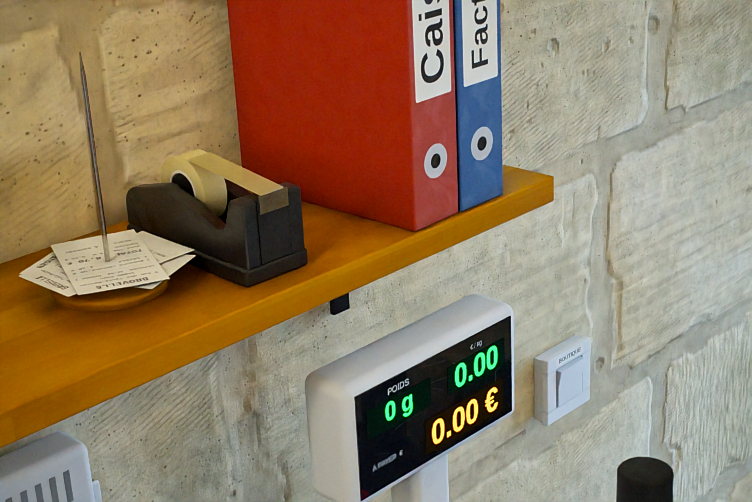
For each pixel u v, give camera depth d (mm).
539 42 1329
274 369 1158
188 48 1007
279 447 1185
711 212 1665
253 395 1147
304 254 885
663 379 1685
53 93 932
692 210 1630
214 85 1033
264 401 1157
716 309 1741
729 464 1888
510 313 1064
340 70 940
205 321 813
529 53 1320
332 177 981
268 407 1162
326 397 952
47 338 801
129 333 802
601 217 1491
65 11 929
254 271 858
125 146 988
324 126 970
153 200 914
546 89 1355
